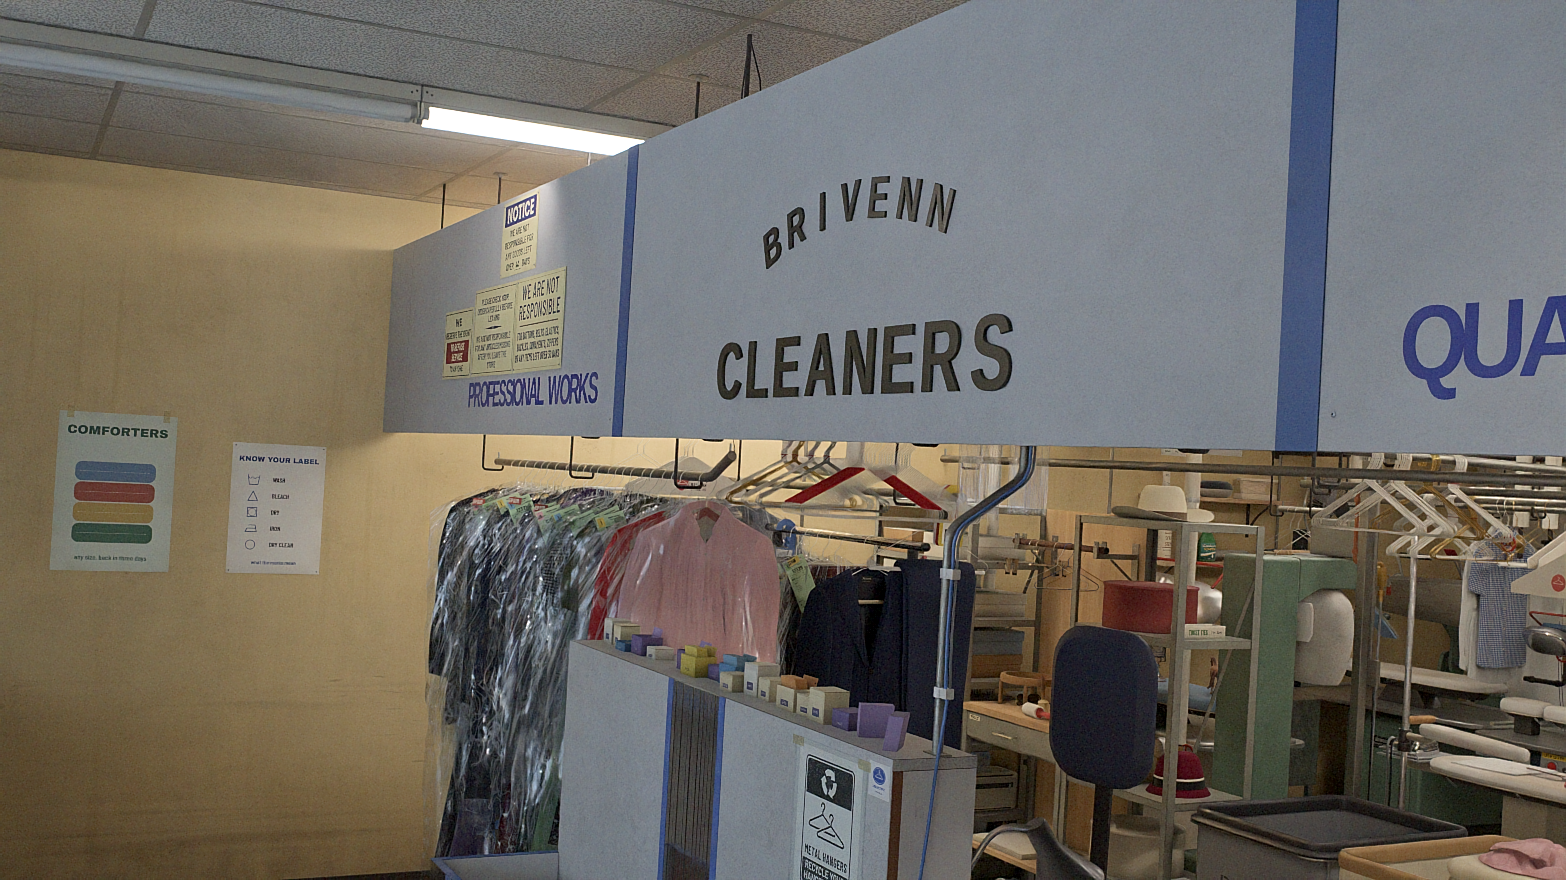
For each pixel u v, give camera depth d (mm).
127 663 5876
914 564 4340
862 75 2921
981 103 2557
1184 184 2105
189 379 5968
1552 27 1610
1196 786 5640
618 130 4581
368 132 5025
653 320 3777
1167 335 2118
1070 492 7914
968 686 6649
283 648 6140
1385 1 1811
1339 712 8809
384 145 5224
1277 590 5935
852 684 4725
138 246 5878
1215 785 6047
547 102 4461
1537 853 4720
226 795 6045
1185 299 2090
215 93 4140
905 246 2746
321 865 6215
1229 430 2002
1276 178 1952
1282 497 8588
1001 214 2488
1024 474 2533
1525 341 1619
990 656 6846
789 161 3172
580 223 4296
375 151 5341
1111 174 2246
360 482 6273
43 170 5724
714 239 3483
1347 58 1859
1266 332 1953
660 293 3747
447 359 5463
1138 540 6264
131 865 5888
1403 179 1774
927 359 2645
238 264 6047
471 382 5179
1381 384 1785
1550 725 7670
